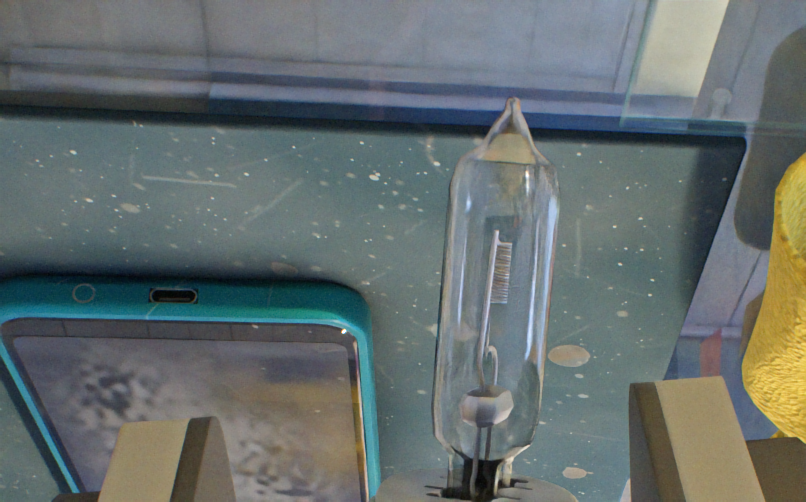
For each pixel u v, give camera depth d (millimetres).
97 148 271
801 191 275
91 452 367
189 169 277
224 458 122
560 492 122
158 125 265
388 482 120
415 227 293
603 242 297
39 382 334
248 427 353
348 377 331
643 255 302
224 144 270
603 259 303
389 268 307
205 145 270
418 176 278
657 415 114
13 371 330
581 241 297
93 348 320
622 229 293
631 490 126
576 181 279
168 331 313
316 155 272
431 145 269
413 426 376
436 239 297
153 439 116
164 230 296
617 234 295
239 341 316
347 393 338
